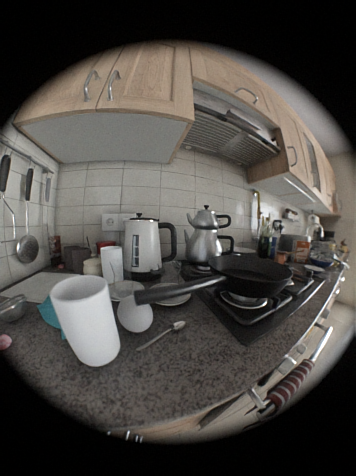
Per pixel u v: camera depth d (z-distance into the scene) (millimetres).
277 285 175
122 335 165
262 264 333
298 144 461
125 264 411
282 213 907
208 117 344
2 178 132
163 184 596
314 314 153
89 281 143
